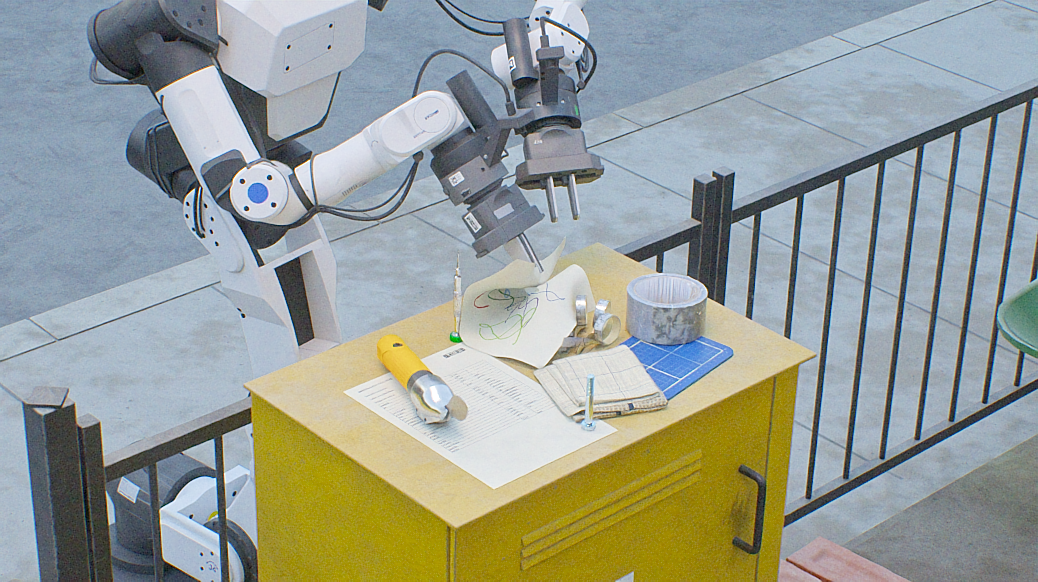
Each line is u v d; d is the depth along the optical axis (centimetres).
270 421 283.3
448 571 262.7
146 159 336.6
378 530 271.5
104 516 286.2
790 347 295.3
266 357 337.2
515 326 294.4
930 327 412.8
